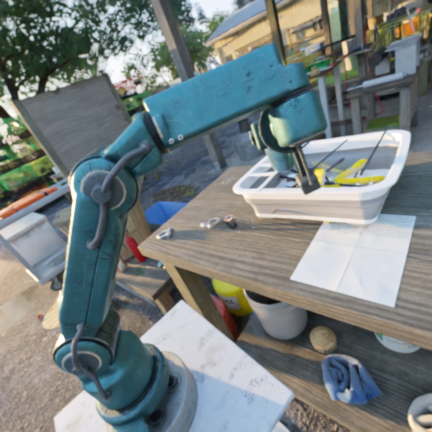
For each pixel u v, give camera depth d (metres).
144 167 0.220
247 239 0.649
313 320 1.057
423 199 0.541
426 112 2.866
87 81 3.562
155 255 0.775
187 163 4.767
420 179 0.600
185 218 0.882
